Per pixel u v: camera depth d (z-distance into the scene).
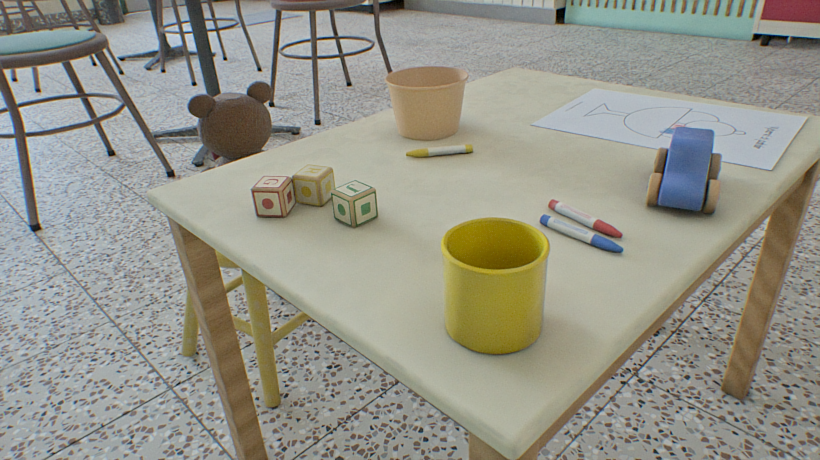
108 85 3.099
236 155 0.917
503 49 3.390
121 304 1.310
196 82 3.006
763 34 3.083
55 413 1.028
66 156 2.172
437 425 0.956
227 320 0.764
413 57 3.331
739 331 0.926
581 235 0.521
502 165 0.688
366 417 0.980
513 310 0.380
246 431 0.853
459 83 0.742
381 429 0.955
